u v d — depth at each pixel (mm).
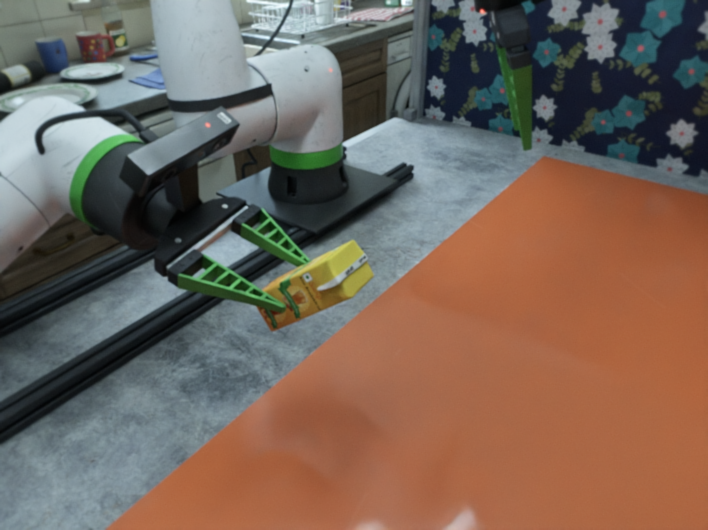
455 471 554
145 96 1533
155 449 581
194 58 724
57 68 1751
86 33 1840
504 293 805
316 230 895
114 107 1459
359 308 780
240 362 690
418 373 670
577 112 1226
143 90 1583
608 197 1061
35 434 599
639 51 1098
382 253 901
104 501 531
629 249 903
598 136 1222
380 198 1063
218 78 743
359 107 2419
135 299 803
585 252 896
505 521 509
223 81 748
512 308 775
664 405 624
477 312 768
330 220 923
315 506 523
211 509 522
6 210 507
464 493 533
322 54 892
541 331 733
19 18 1725
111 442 589
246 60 786
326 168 957
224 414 620
